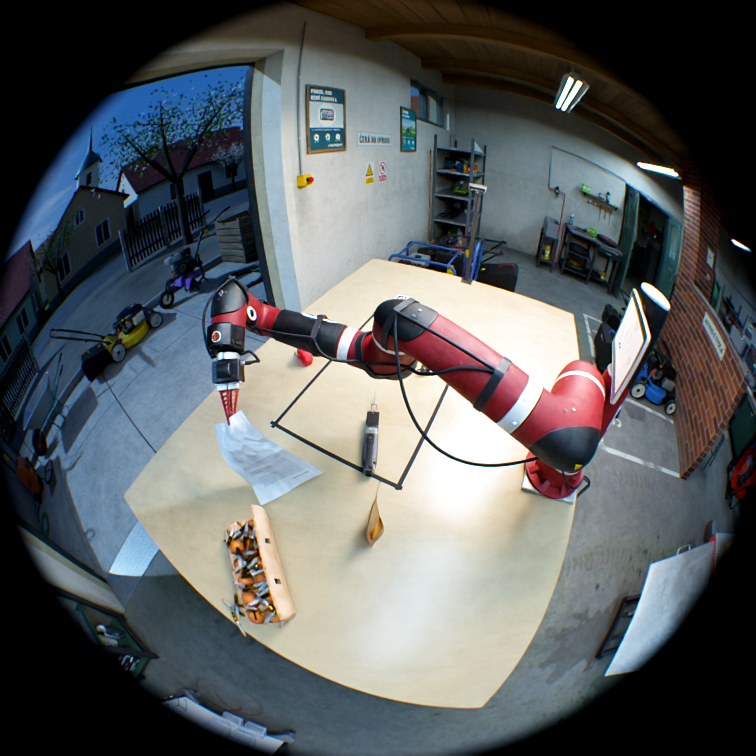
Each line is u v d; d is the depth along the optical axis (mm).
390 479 781
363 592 554
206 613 904
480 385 468
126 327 2473
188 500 695
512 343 1204
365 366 679
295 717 398
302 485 765
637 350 346
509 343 1203
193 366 2277
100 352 2095
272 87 829
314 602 528
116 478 1402
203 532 630
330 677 360
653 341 357
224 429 638
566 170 2878
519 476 764
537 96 1736
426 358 507
